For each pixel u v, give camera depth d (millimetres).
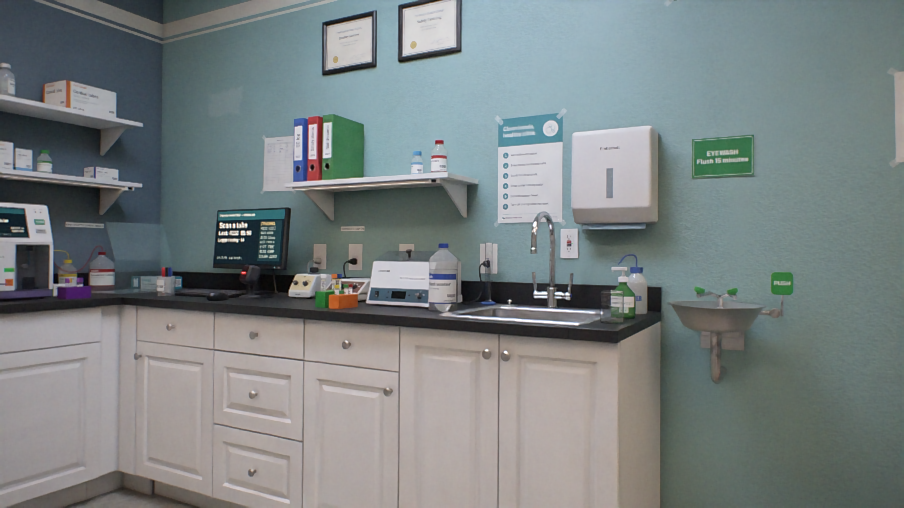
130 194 3449
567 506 1748
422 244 2728
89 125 3195
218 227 3125
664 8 2237
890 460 1892
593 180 2223
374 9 2874
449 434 1938
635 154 2152
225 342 2437
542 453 1787
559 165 2421
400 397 2029
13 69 2930
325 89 3012
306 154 2763
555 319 2222
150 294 2900
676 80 2213
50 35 3076
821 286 1987
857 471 1932
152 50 3567
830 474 1967
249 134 3264
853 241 1946
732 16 2126
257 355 2357
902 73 1890
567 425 1751
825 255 1982
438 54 2688
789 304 2030
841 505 1952
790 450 2023
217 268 3370
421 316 1988
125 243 3423
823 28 1994
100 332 2669
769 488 2051
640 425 1928
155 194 3585
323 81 3019
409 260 2601
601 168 2210
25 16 2975
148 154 3546
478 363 1900
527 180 2485
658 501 2192
